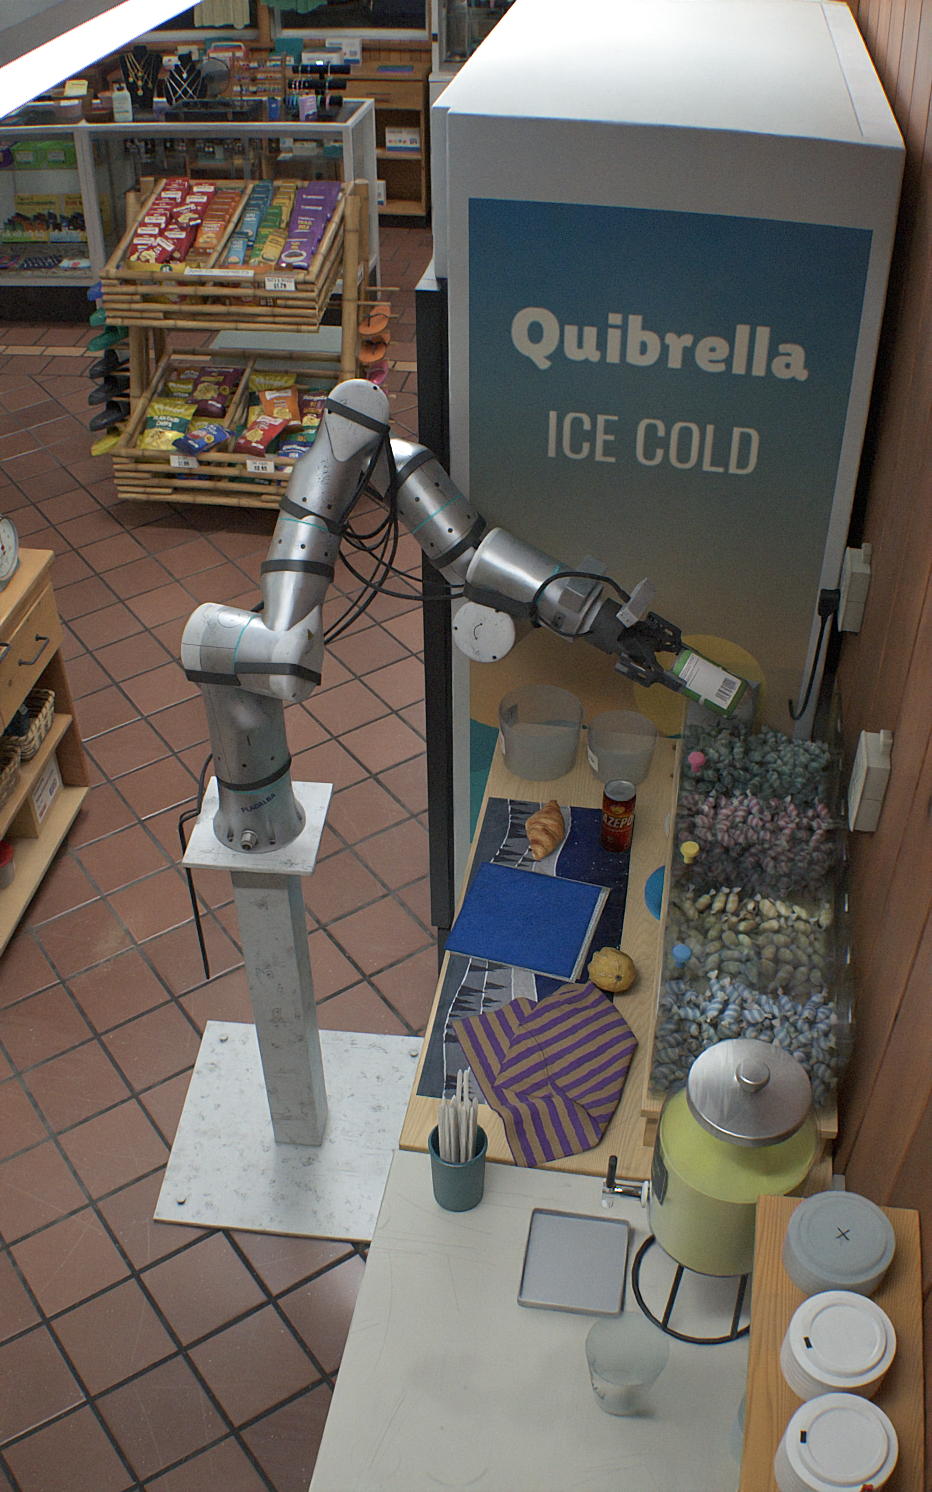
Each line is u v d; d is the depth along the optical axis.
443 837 2.893
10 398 5.794
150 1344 2.619
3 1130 3.002
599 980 2.101
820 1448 1.075
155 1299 2.696
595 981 2.117
